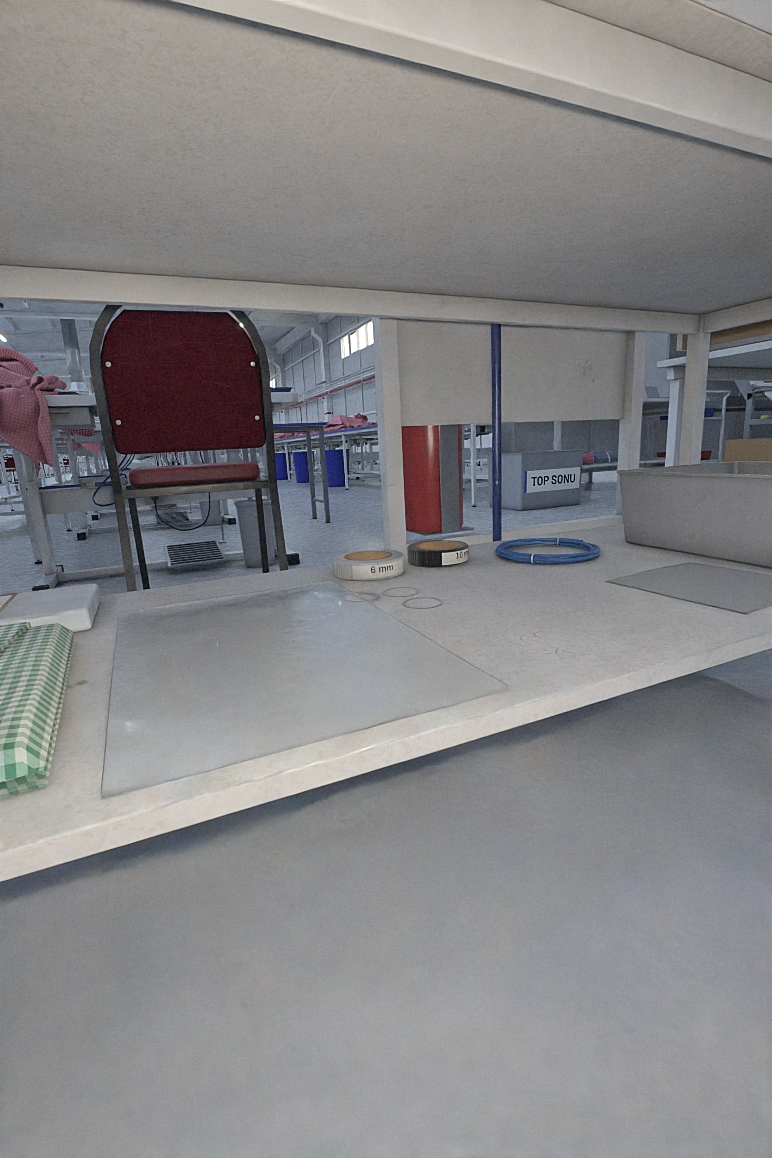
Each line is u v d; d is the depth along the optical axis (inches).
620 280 37.20
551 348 52.13
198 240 26.63
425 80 15.74
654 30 14.13
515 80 13.53
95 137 17.62
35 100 15.61
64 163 19.04
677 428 108.50
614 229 27.93
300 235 26.73
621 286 38.71
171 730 16.60
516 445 223.82
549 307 42.45
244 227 25.41
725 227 28.28
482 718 16.61
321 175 20.97
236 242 27.16
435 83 15.90
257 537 97.20
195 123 17.21
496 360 44.19
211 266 30.40
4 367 91.52
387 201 23.51
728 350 93.67
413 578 34.23
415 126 18.03
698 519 35.68
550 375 52.70
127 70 14.64
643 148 20.08
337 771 14.85
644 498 39.37
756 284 39.70
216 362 56.15
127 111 16.39
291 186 21.71
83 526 155.63
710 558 35.48
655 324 47.23
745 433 235.04
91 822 12.51
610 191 23.54
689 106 15.31
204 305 32.53
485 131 18.52
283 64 14.77
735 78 15.79
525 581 32.09
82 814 12.81
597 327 44.88
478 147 19.52
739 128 16.23
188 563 96.79
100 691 19.71
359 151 19.40
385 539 48.93
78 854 12.41
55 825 12.46
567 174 21.84
